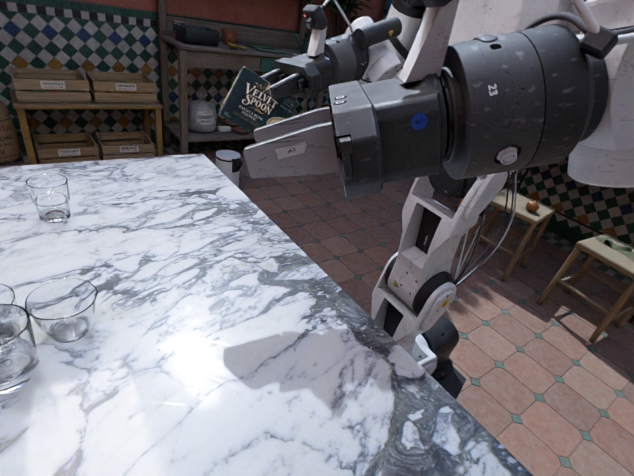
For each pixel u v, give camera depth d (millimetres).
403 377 639
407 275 1025
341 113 212
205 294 727
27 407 492
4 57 2410
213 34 2700
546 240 2958
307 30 3517
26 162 2601
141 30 2762
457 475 513
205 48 2623
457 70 227
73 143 2821
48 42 2496
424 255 1020
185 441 491
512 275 2431
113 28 2659
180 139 2901
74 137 2804
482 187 825
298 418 545
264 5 3175
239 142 3642
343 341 685
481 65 215
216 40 2736
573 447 1438
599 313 2231
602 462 1404
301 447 510
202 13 2939
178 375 570
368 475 494
